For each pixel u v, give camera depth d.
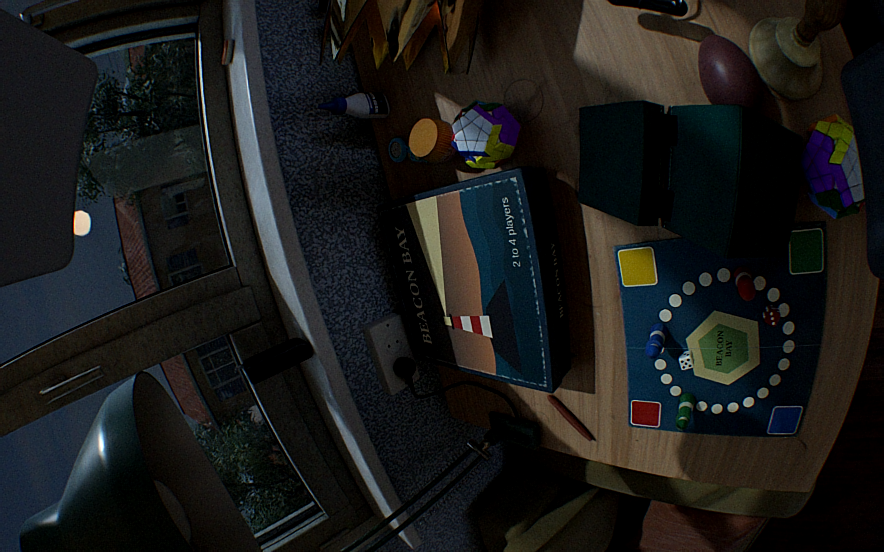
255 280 0.498
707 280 0.242
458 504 0.713
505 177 0.325
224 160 0.451
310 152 0.484
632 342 0.327
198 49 0.401
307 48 0.462
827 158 0.087
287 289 0.442
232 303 0.452
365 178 0.555
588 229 0.334
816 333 0.149
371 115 0.475
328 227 0.509
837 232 0.117
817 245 0.137
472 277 0.409
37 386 0.206
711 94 0.159
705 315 0.252
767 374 0.200
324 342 0.444
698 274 0.249
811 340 0.154
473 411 0.601
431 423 0.653
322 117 0.494
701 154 0.153
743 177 0.124
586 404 0.405
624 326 0.331
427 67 0.407
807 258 0.149
